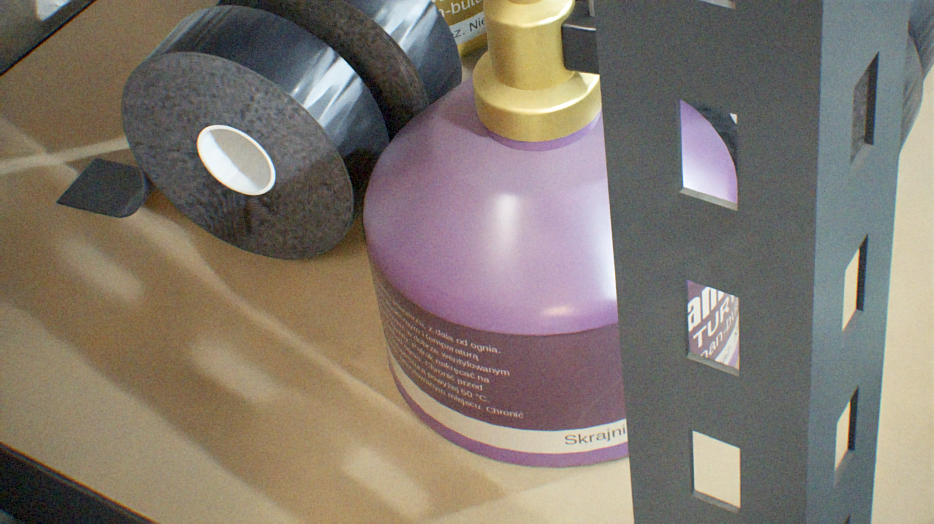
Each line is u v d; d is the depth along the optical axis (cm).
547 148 43.6
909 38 50.0
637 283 27.4
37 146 59.8
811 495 28.7
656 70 24.2
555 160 43.4
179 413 49.1
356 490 46.2
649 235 26.5
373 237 45.4
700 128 46.6
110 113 60.9
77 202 56.9
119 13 66.0
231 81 49.2
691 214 25.7
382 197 45.8
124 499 46.7
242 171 53.0
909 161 54.9
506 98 43.0
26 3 68.0
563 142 43.6
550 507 45.2
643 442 30.1
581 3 42.4
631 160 25.7
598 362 43.5
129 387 50.0
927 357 48.2
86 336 51.9
